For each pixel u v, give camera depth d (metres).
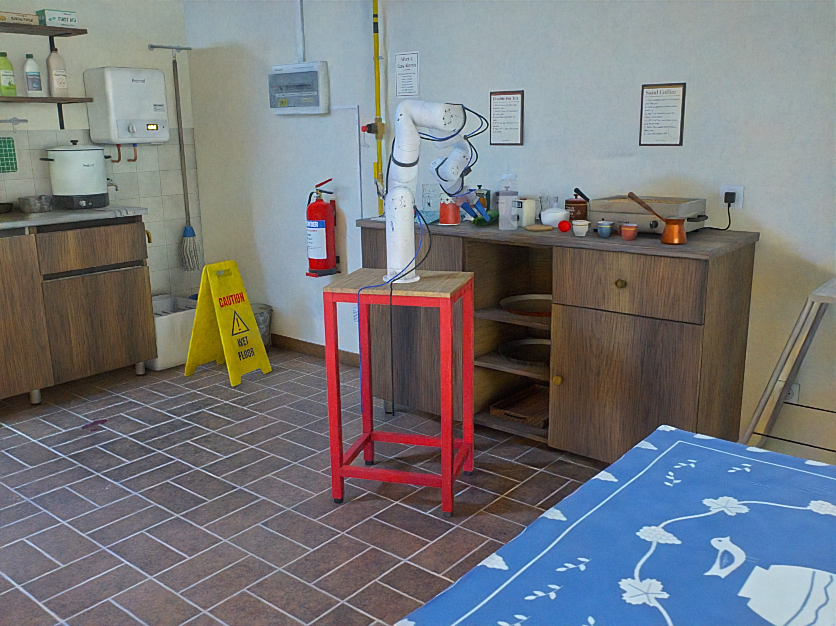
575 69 3.115
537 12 3.174
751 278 2.805
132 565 2.355
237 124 4.527
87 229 3.749
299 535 2.513
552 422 2.901
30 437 3.354
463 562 2.343
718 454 1.285
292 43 4.111
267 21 4.201
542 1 3.151
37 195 4.118
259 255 4.627
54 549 2.452
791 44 2.604
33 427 3.467
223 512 2.672
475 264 3.084
